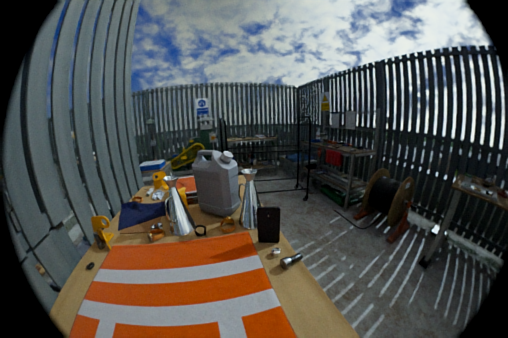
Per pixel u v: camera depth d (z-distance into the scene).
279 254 0.424
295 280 0.336
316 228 1.695
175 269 0.352
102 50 0.432
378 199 1.461
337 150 2.061
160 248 0.422
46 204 0.200
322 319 0.225
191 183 0.854
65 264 0.209
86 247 0.611
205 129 2.909
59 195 0.263
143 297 0.245
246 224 0.558
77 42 0.258
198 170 0.595
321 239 1.506
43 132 0.199
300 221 1.857
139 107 2.912
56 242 0.211
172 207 0.497
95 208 0.451
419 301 0.571
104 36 0.410
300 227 1.741
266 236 0.475
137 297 0.240
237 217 0.633
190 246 0.450
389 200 1.328
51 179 0.234
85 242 0.646
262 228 0.467
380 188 1.467
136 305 0.218
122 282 0.265
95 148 0.494
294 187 2.809
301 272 0.359
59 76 0.224
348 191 1.924
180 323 0.208
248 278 0.344
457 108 0.863
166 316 0.216
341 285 0.943
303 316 0.239
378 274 0.947
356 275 1.000
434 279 0.667
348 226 1.653
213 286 0.315
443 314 0.359
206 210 0.642
